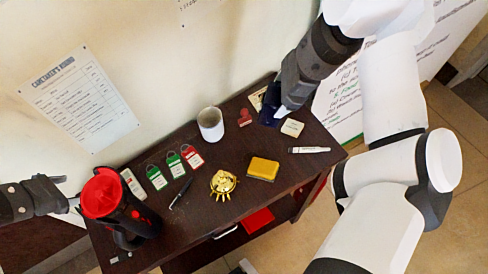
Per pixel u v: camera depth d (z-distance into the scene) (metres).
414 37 0.301
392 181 0.297
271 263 1.424
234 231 1.329
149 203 0.835
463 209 1.265
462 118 1.370
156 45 0.606
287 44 0.787
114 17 0.519
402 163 0.284
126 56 0.597
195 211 0.788
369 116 0.333
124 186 0.531
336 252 0.258
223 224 0.756
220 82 0.796
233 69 0.775
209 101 0.846
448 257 1.231
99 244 0.843
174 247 0.775
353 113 1.152
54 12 0.469
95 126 0.724
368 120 0.336
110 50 0.569
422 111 0.303
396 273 0.245
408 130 0.308
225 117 0.846
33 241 1.343
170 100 0.768
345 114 1.125
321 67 0.411
